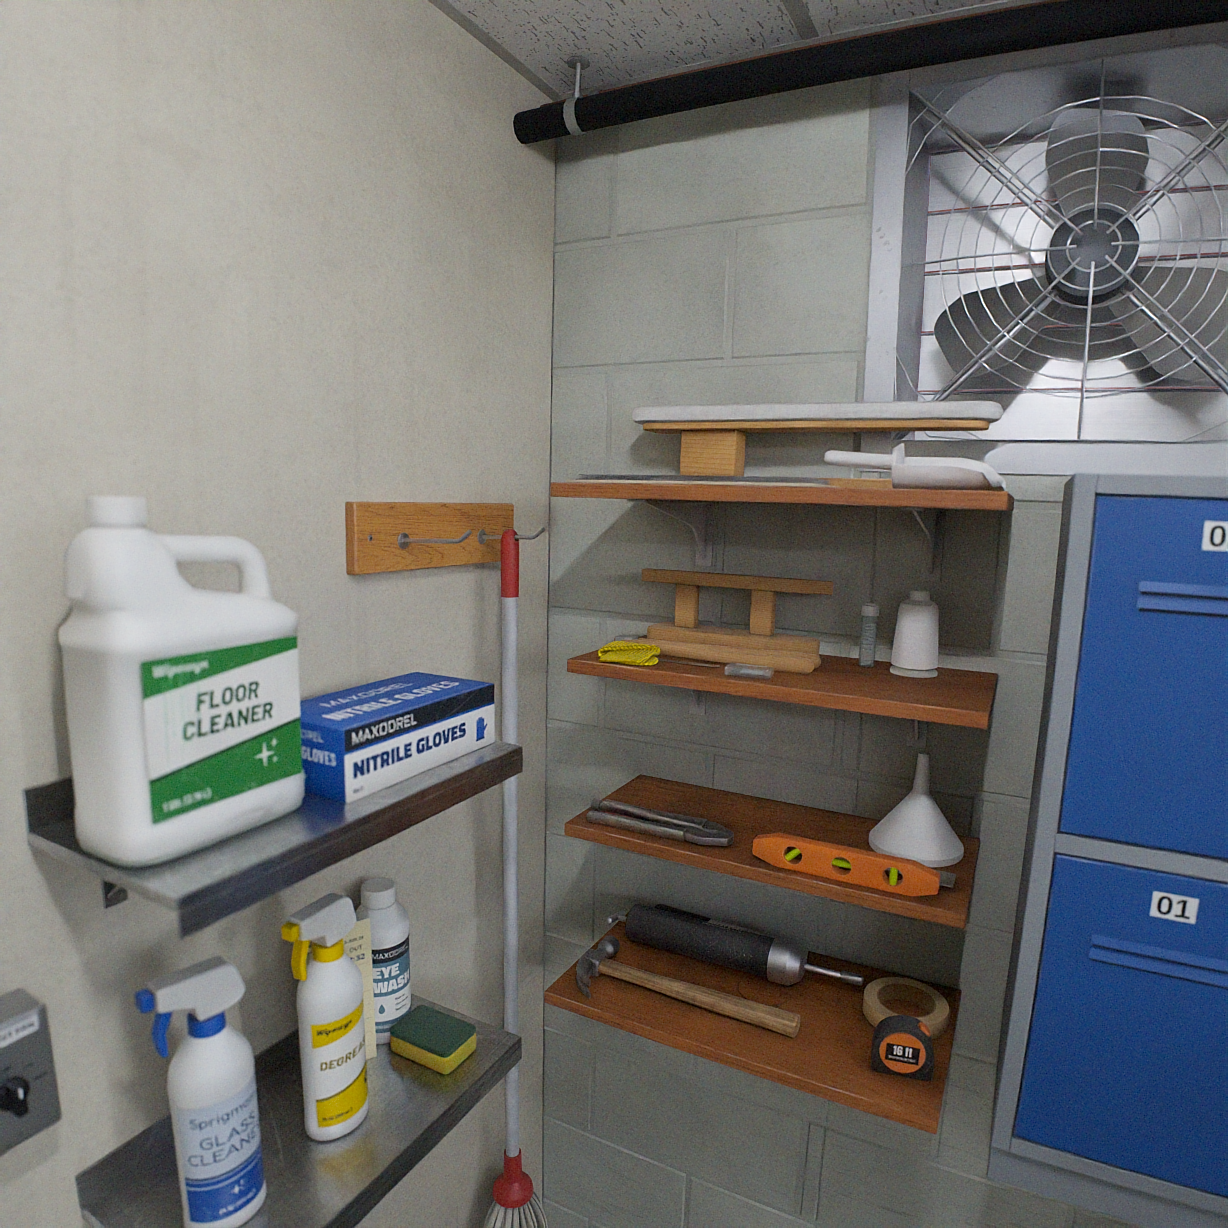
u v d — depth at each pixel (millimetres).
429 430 1108
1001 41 901
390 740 828
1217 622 724
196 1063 703
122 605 602
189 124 752
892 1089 958
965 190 1224
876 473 1140
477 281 1167
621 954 1250
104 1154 765
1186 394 1124
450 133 1082
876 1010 1078
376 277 992
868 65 972
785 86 1029
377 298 997
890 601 1152
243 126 804
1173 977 773
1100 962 804
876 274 1100
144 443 751
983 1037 1161
